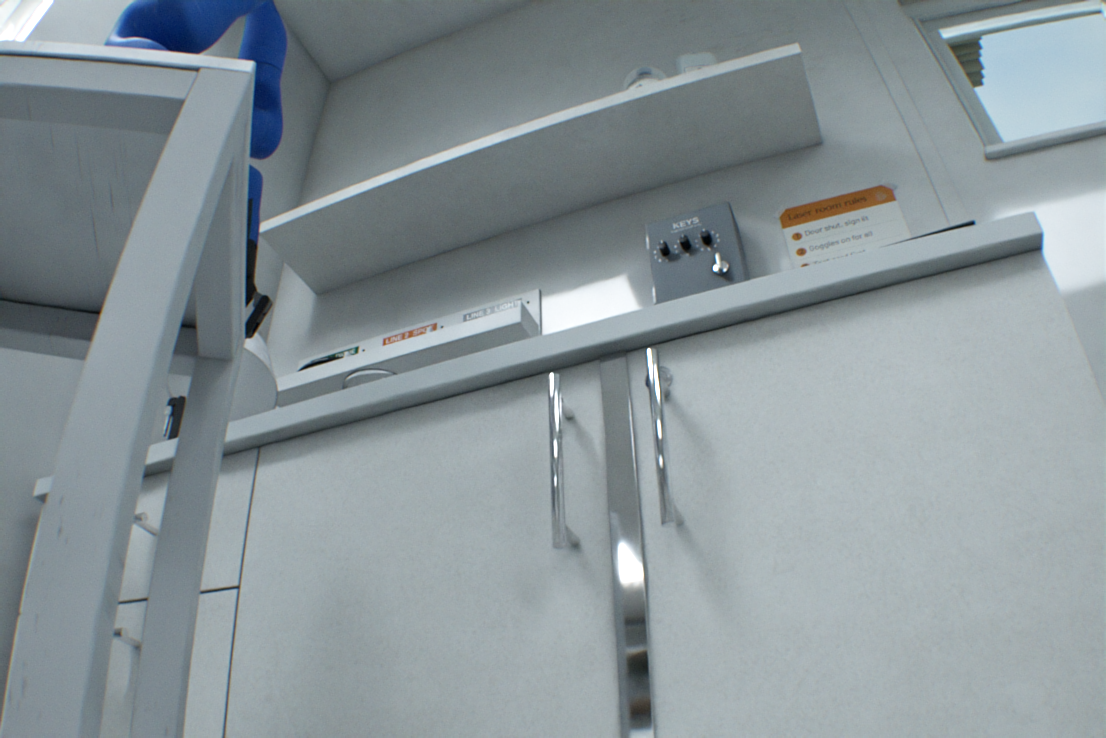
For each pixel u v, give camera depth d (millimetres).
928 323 720
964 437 654
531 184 1604
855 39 1638
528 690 689
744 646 641
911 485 653
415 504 833
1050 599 559
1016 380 658
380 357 1532
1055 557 573
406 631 762
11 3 1676
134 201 662
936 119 1448
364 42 2253
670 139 1518
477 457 834
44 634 332
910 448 669
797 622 634
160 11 784
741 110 1460
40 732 307
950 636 579
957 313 713
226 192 614
